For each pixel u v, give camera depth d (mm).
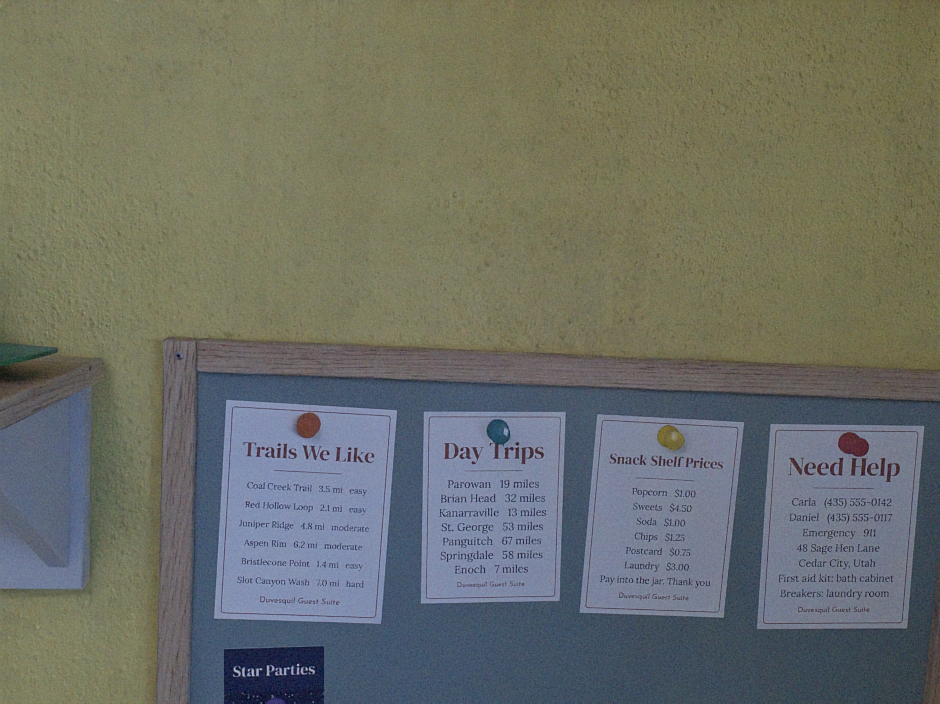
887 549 848
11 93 736
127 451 780
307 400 778
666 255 806
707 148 798
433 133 773
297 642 803
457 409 792
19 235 750
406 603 809
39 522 682
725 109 795
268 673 803
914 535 849
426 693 821
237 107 754
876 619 856
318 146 764
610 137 788
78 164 747
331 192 770
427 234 783
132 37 740
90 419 758
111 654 800
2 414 554
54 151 744
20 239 750
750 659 849
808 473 832
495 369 781
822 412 826
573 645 830
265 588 794
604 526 818
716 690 849
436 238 784
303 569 795
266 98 756
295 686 807
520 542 812
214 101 752
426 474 796
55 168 746
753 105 797
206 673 798
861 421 831
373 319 787
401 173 774
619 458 812
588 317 806
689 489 822
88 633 796
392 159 772
